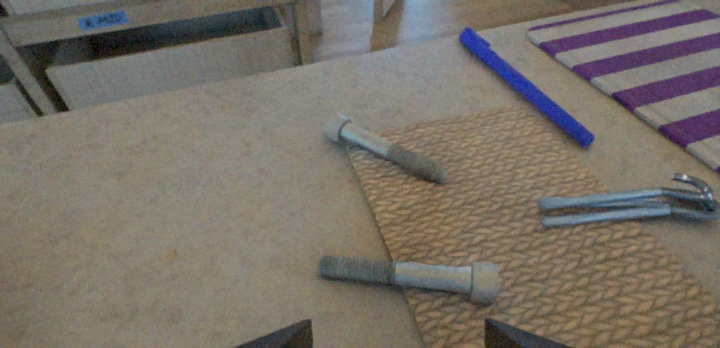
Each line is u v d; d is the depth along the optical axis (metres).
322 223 0.206
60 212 0.215
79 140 0.257
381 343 0.162
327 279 0.183
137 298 0.179
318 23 1.969
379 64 0.315
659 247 0.187
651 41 0.323
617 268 0.180
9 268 0.191
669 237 0.195
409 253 0.188
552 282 0.176
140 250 0.196
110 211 0.215
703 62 0.299
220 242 0.199
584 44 0.322
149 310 0.174
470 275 0.164
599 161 0.233
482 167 0.227
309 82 0.299
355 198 0.217
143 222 0.209
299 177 0.229
